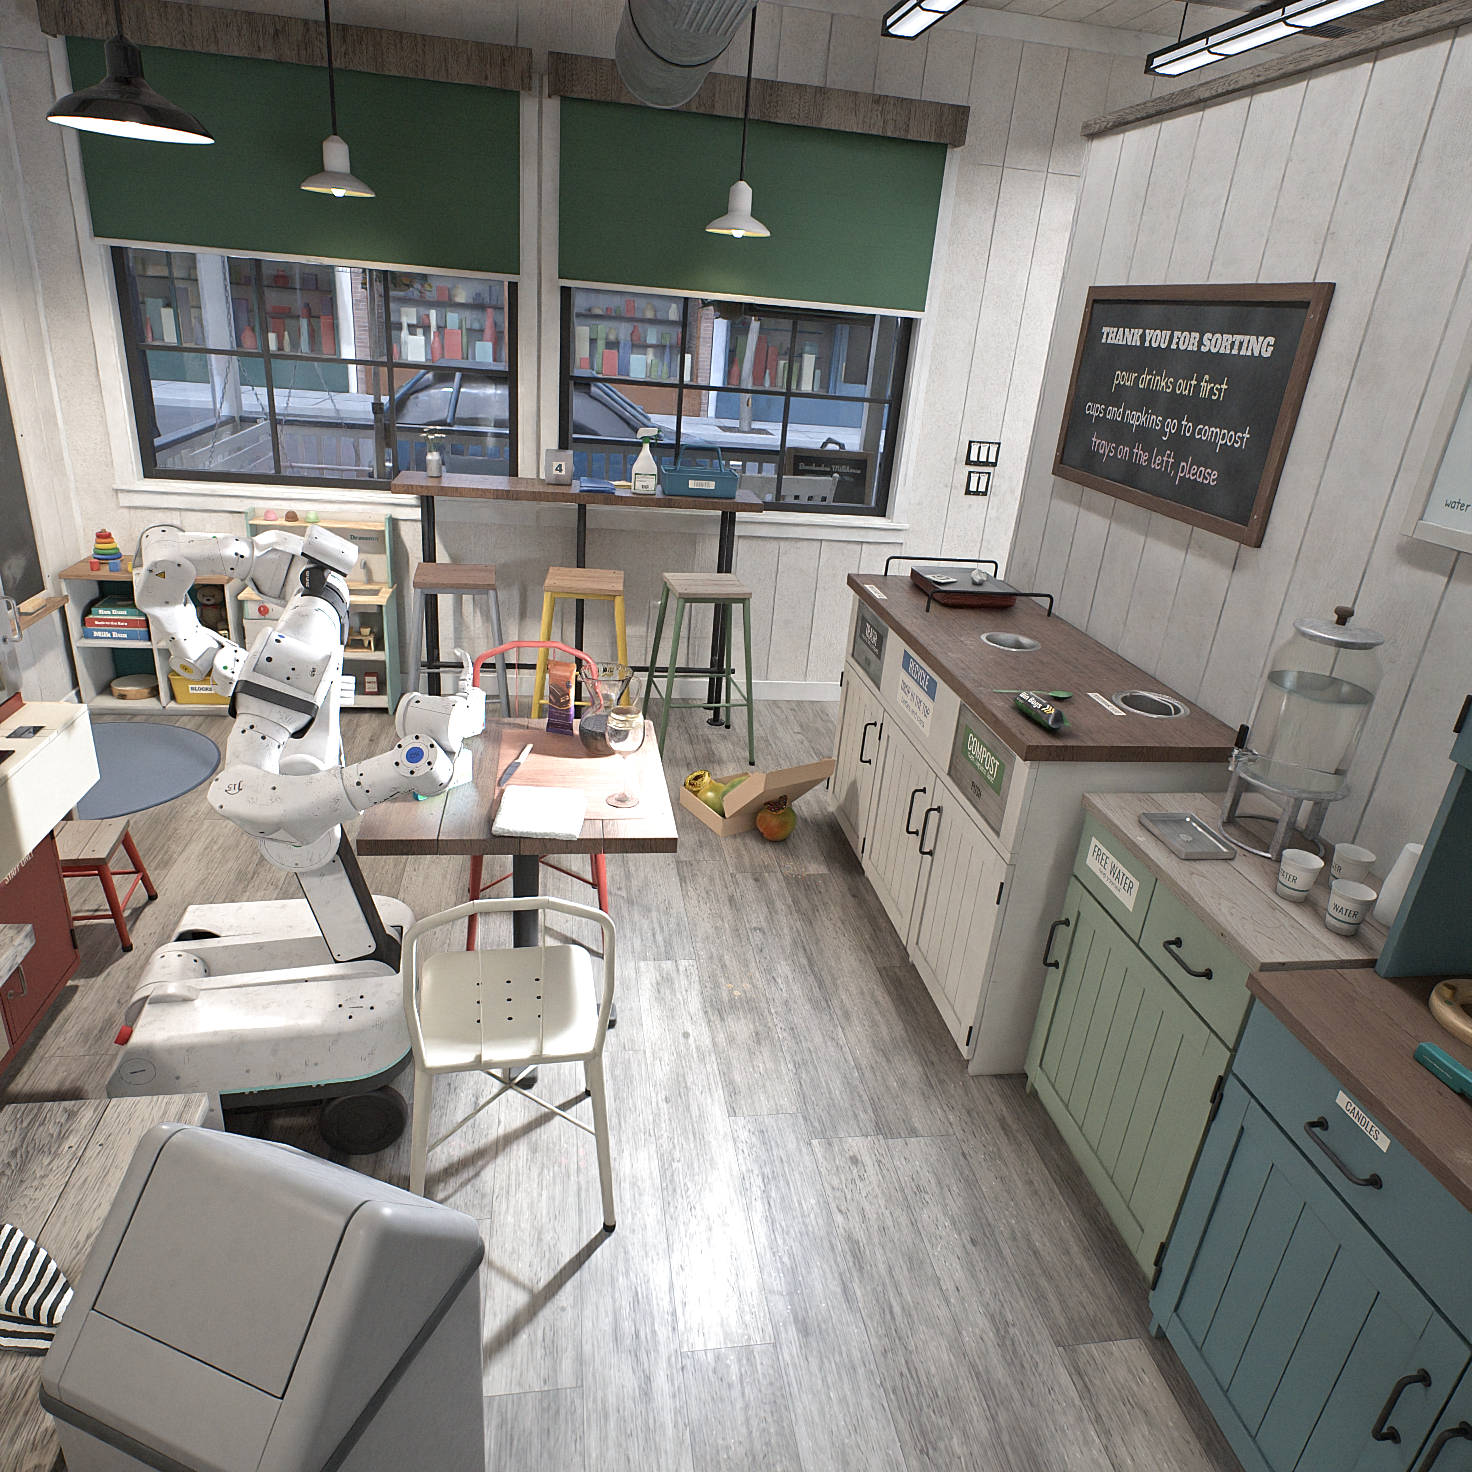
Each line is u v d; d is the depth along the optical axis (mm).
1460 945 1676
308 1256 1091
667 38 2688
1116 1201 2139
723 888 3389
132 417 4168
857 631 3601
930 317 4463
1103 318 3058
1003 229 4380
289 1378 1055
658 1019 2741
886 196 4217
